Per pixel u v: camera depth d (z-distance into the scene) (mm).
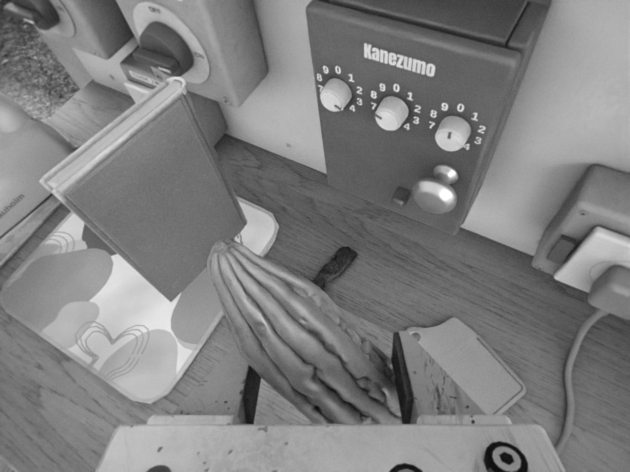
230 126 584
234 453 94
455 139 286
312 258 501
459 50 250
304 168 566
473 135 295
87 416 439
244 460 92
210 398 133
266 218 529
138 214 377
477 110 277
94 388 452
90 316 488
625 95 287
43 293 508
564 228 350
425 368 143
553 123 331
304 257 503
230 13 364
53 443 429
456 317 452
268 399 430
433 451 94
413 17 264
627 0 244
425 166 346
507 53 242
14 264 537
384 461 92
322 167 549
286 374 125
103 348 468
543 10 256
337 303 472
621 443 383
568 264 369
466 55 250
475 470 90
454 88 272
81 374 461
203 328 468
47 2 436
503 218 450
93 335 477
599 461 378
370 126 341
